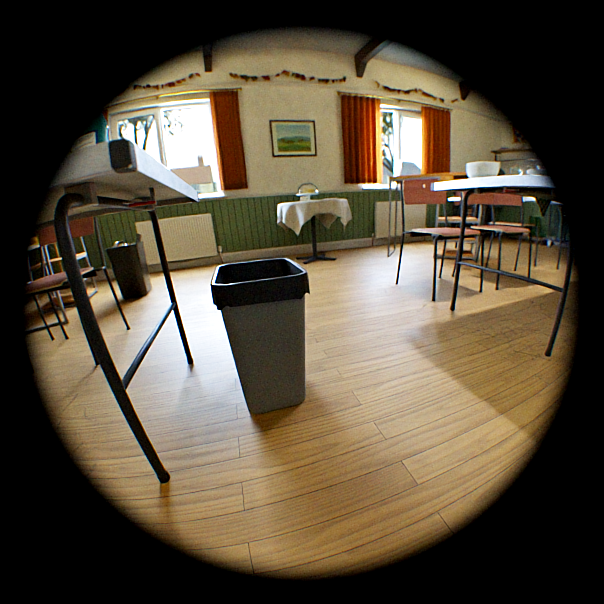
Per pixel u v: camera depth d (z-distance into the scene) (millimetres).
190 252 3372
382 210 3932
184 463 621
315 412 782
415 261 2784
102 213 886
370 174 3686
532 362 886
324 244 3936
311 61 3000
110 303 2104
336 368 996
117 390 455
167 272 950
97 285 2918
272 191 3488
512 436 595
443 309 1464
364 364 1007
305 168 3499
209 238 3382
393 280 2120
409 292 1799
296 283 642
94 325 409
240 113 3034
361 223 4002
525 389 756
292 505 510
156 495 527
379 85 3335
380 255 3267
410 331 1240
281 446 668
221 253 3519
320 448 653
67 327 1615
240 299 614
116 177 419
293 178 3503
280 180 3466
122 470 587
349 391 863
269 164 3355
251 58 2805
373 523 456
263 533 452
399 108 3582
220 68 2760
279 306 663
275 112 3140
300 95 3138
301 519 479
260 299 628
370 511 482
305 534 447
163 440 696
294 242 3811
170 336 1383
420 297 1686
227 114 2927
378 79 3298
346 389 874
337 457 622
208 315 1652
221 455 646
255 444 679
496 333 1136
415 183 1777
